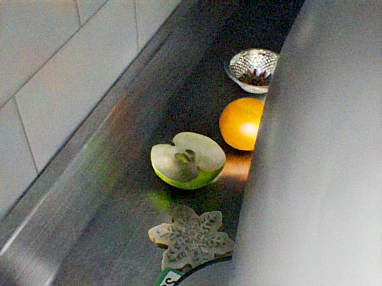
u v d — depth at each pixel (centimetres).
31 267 47.8
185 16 65.3
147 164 61.9
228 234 55.2
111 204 58.0
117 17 54.0
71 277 52.0
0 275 43.3
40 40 43.0
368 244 8.5
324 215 8.9
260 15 82.9
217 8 75.9
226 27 80.7
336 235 8.7
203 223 54.8
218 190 59.2
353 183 8.8
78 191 52.0
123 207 57.7
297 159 9.7
